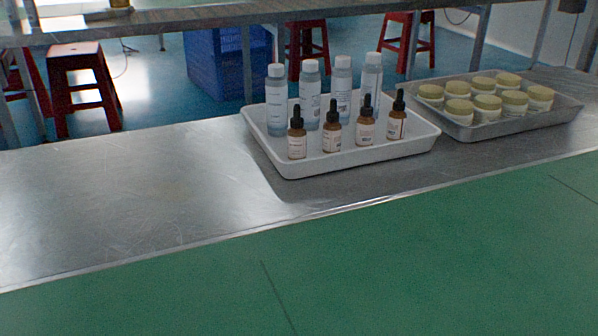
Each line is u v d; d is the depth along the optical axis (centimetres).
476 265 54.0
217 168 74.9
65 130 257.0
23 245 57.8
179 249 57.0
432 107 87.0
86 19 176.3
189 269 53.7
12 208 65.1
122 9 180.9
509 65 372.5
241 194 68.0
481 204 65.1
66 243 58.2
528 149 80.2
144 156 78.6
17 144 184.9
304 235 59.2
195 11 189.1
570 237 58.4
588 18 338.6
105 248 57.3
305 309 48.2
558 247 56.7
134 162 76.8
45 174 73.4
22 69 226.5
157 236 59.4
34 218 62.9
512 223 61.1
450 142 82.7
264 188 69.5
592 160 76.2
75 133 262.9
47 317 47.3
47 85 335.6
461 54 400.6
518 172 72.9
